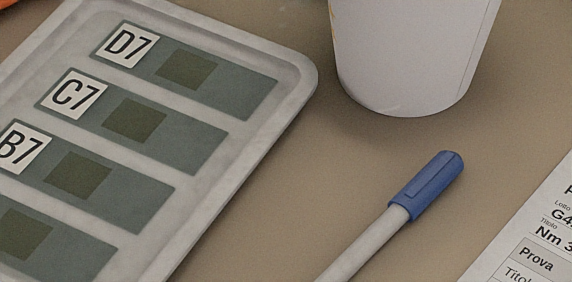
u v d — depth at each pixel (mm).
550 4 534
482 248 455
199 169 473
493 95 501
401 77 467
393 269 449
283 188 472
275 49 502
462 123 492
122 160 476
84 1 522
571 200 468
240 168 464
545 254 452
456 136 488
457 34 444
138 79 502
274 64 505
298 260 452
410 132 489
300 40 521
